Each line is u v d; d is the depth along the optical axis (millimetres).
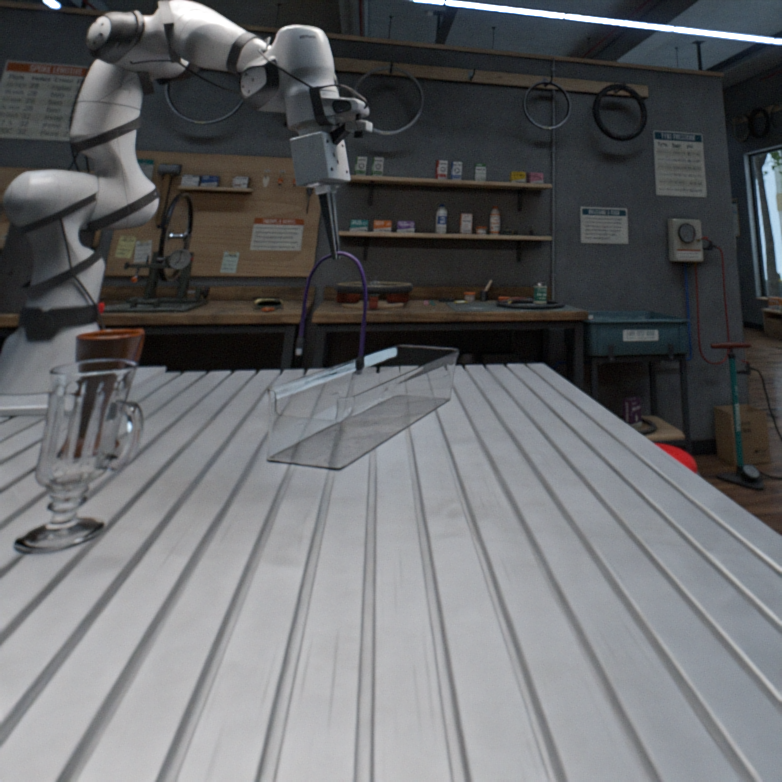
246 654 405
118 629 428
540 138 3753
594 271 3600
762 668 401
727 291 3779
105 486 675
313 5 7265
